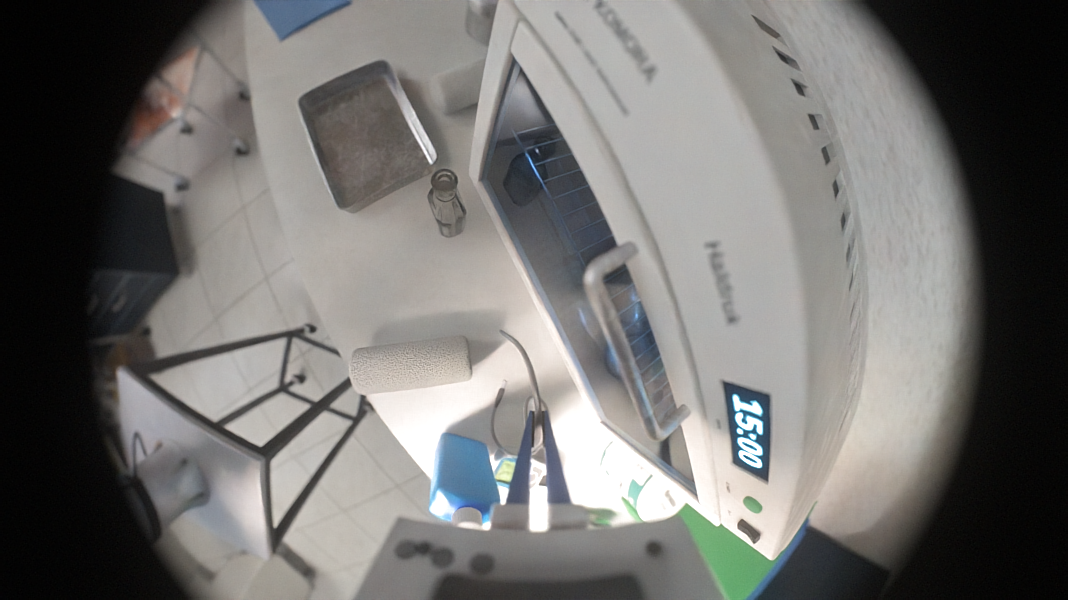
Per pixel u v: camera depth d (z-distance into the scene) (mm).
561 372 412
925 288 96
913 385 119
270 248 895
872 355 172
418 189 330
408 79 306
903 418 132
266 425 899
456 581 50
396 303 331
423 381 291
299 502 403
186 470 174
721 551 261
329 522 997
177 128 531
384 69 277
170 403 190
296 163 265
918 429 109
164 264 516
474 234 359
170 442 172
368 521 1078
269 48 204
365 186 302
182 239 669
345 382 672
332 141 278
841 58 83
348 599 987
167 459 151
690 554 60
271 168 250
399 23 283
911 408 121
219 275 789
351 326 311
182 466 171
